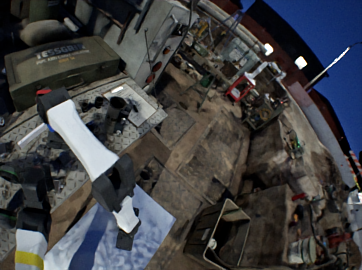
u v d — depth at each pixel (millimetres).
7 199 269
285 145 2355
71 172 502
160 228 619
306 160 2356
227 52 3954
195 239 1320
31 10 532
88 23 943
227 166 2456
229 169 2444
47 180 332
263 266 866
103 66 758
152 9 689
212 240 1301
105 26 889
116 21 786
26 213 180
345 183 3842
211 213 1514
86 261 366
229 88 4080
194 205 1705
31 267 100
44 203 239
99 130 680
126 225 385
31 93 448
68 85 639
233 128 3305
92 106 720
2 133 346
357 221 2549
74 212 973
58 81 558
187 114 2602
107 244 455
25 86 394
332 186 2743
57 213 873
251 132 3733
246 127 3792
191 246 1259
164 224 641
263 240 1237
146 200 664
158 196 1528
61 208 918
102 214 516
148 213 632
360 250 1693
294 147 2156
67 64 575
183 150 2105
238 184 2378
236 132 3289
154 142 1898
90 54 703
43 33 601
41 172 246
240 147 3040
